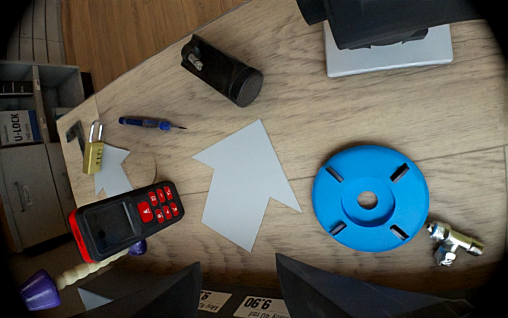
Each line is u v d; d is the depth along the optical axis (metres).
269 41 0.207
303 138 0.207
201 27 0.236
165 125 0.267
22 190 0.952
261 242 0.243
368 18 0.066
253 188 0.236
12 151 0.936
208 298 0.247
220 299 0.241
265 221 0.237
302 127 0.206
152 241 0.326
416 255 0.178
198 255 0.288
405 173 0.162
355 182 0.188
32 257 0.950
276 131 0.217
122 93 0.307
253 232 0.244
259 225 0.240
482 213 0.152
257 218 0.240
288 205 0.222
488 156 0.146
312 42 0.191
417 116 0.165
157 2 1.069
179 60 0.255
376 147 0.175
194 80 0.250
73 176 0.407
